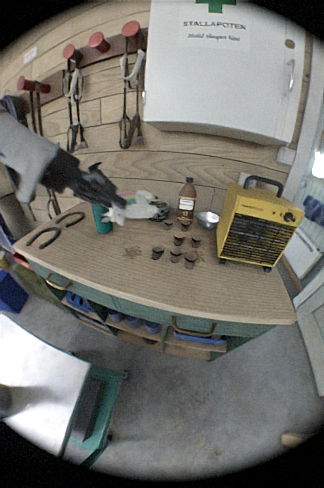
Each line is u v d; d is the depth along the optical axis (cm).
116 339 87.0
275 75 19.0
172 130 50.2
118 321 67.4
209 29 15.3
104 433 27.6
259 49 15.8
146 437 34.9
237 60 19.6
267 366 67.6
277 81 19.9
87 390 38.8
